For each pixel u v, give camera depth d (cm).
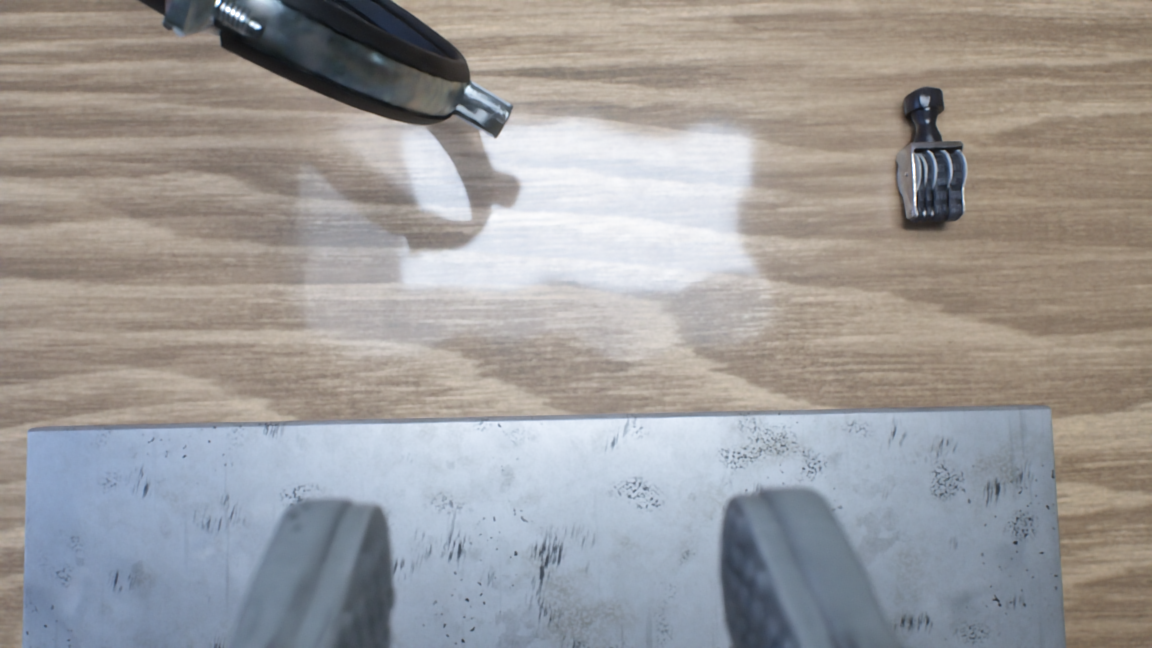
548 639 33.9
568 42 37.5
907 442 34.7
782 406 36.6
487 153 37.1
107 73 37.0
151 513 33.9
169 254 36.5
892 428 34.8
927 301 37.1
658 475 34.4
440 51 32.2
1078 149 37.7
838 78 37.7
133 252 36.4
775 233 37.1
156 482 34.0
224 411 36.0
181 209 36.6
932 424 34.8
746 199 37.2
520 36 37.5
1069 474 36.6
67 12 37.1
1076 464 36.7
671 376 36.6
